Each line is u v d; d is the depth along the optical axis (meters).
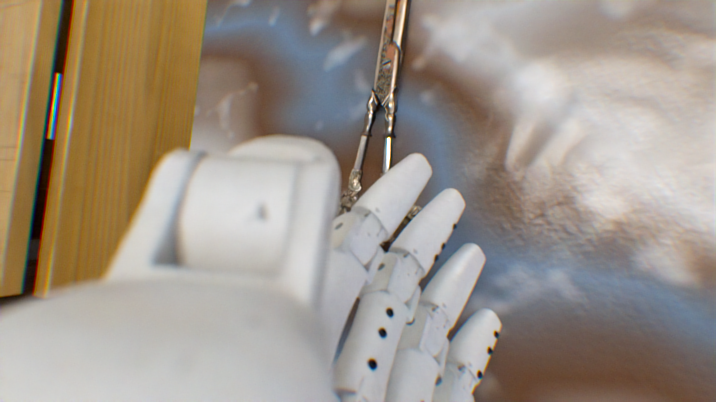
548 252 0.168
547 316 0.166
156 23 0.427
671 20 0.157
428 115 0.196
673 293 0.149
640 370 0.151
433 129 0.194
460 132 0.188
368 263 0.109
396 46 0.197
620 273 0.157
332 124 0.218
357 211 0.117
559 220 0.167
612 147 0.162
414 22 0.203
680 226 0.150
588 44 0.169
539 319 0.167
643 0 0.162
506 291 0.173
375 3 0.214
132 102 0.408
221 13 0.262
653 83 0.158
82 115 0.366
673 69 0.155
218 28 0.262
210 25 0.265
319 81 0.224
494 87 0.183
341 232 0.106
